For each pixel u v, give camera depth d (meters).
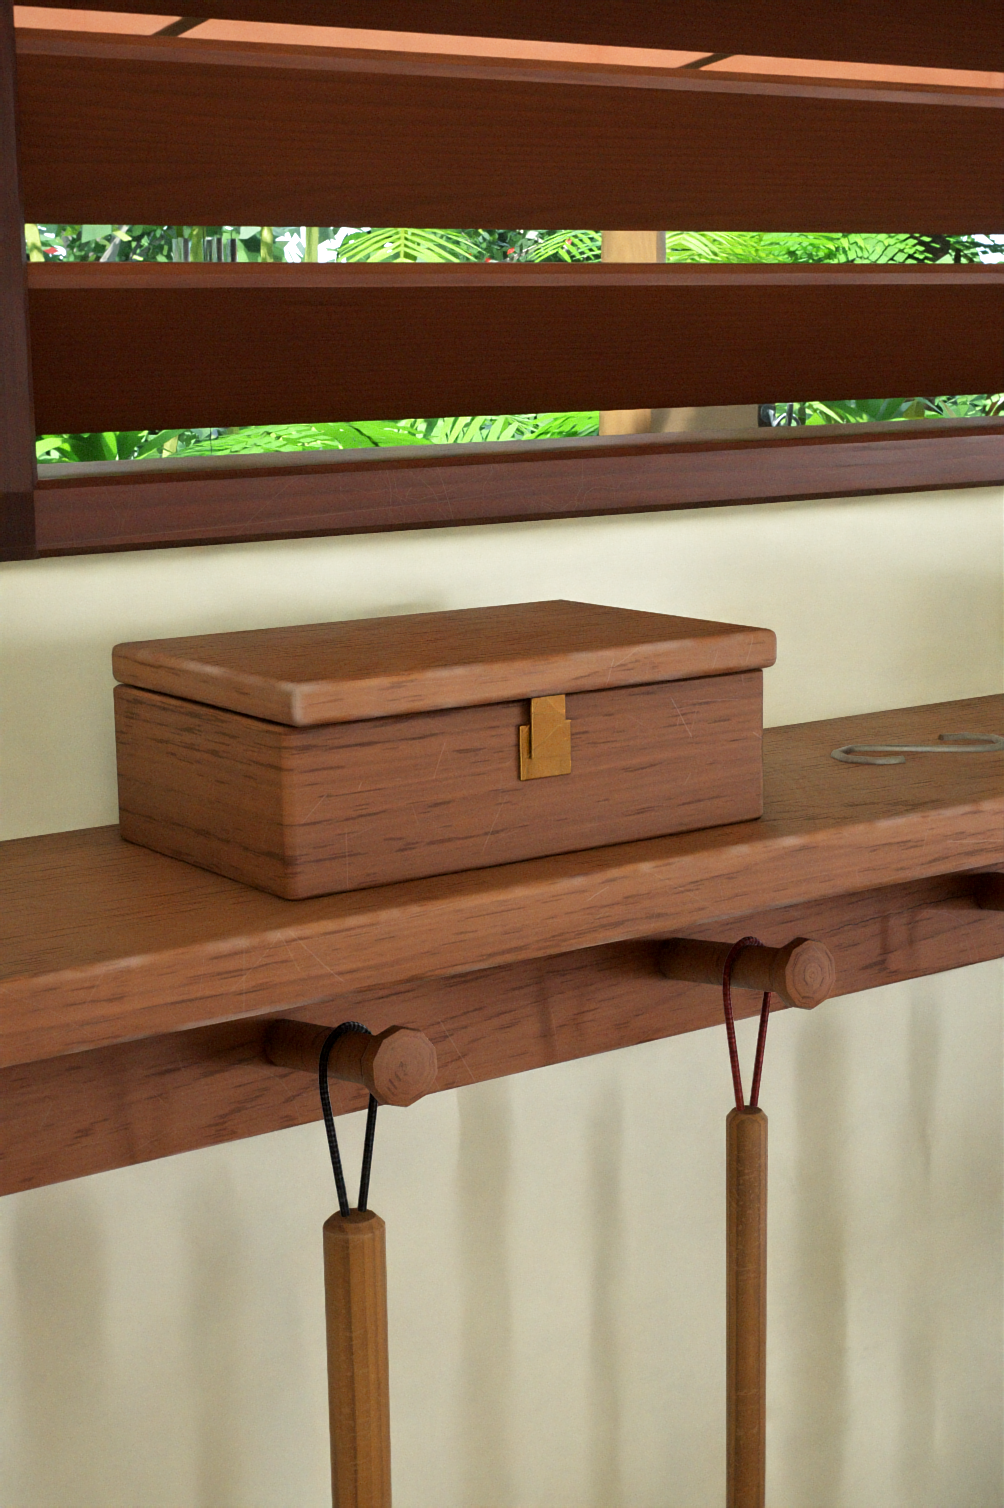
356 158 0.845
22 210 0.736
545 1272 0.867
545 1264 0.866
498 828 0.667
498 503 0.855
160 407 0.834
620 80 0.867
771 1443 0.948
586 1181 0.872
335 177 0.850
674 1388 0.913
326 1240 0.737
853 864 0.718
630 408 0.968
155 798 0.688
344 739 0.633
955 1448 1.015
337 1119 0.803
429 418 0.913
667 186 0.938
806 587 0.894
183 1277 0.776
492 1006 0.812
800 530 0.891
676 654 0.688
